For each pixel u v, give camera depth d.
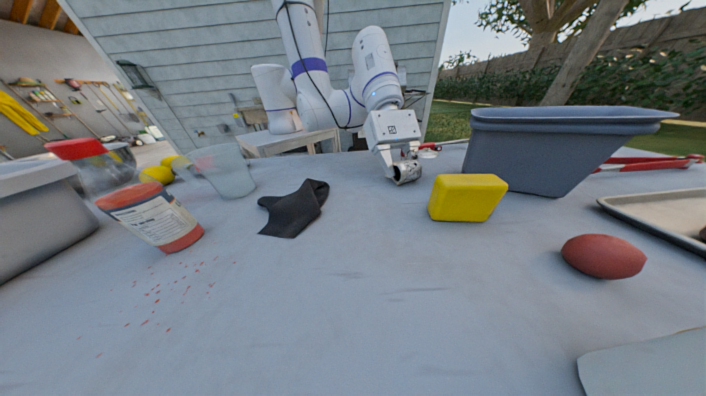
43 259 0.240
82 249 0.260
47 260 0.245
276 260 0.216
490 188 0.206
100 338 0.155
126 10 1.711
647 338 0.129
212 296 0.181
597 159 0.226
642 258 0.147
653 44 3.133
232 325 0.156
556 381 0.114
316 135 0.817
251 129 2.479
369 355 0.132
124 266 0.225
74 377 0.133
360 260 0.207
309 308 0.164
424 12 1.759
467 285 0.172
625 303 0.149
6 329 0.168
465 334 0.139
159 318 0.166
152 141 5.025
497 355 0.127
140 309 0.175
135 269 0.220
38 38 3.703
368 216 0.278
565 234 0.218
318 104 0.398
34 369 0.139
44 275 0.222
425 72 2.086
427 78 2.122
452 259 0.199
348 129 0.550
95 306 0.181
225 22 1.776
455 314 0.151
